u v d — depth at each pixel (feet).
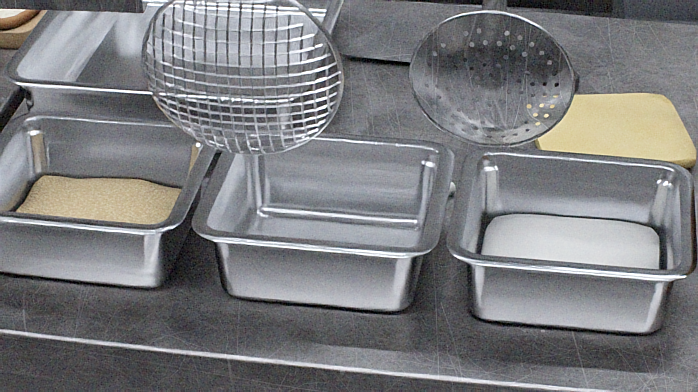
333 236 4.017
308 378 3.589
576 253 3.815
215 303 3.777
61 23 4.699
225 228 3.832
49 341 3.664
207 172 4.295
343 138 4.016
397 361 3.583
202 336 3.664
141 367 3.655
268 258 3.682
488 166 3.964
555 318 3.646
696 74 4.791
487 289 3.629
